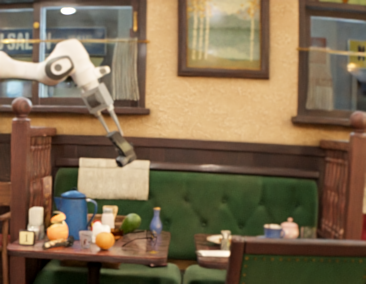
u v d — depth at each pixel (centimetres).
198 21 308.1
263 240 169.5
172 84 318.2
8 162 342.1
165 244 247.3
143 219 318.9
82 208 252.3
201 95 316.3
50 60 216.7
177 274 297.7
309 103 300.7
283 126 310.7
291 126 309.8
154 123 323.8
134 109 311.8
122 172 321.9
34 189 299.6
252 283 174.8
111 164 323.3
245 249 170.5
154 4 312.1
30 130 272.7
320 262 171.0
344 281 172.8
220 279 281.0
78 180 325.4
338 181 272.0
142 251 232.4
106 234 232.5
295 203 306.1
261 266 172.5
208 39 308.9
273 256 171.1
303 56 301.8
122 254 226.2
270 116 311.1
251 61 306.6
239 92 312.1
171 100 319.9
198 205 313.2
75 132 332.7
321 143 301.9
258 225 308.0
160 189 317.0
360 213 244.9
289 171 306.0
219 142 317.0
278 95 308.3
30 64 227.1
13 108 266.2
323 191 303.2
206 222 314.2
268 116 311.4
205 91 315.5
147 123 324.5
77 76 220.7
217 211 311.9
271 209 306.6
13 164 270.3
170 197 316.0
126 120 326.4
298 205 305.6
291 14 298.9
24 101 264.9
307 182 304.2
